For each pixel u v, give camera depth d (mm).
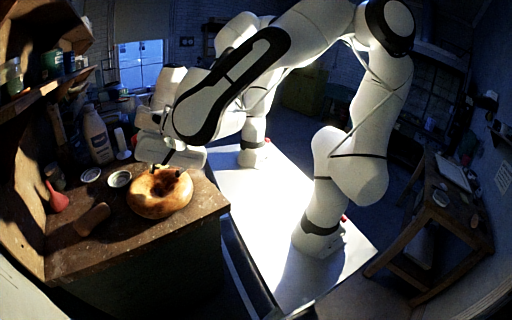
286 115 4083
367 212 1709
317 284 448
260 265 503
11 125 140
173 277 565
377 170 308
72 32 591
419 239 980
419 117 2360
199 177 631
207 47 2775
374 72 299
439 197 670
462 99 1311
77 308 269
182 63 2773
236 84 264
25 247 160
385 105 296
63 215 367
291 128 3446
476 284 274
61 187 443
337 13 235
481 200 621
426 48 1519
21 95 142
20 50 175
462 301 300
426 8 1431
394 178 2296
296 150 2727
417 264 841
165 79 520
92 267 286
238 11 2855
